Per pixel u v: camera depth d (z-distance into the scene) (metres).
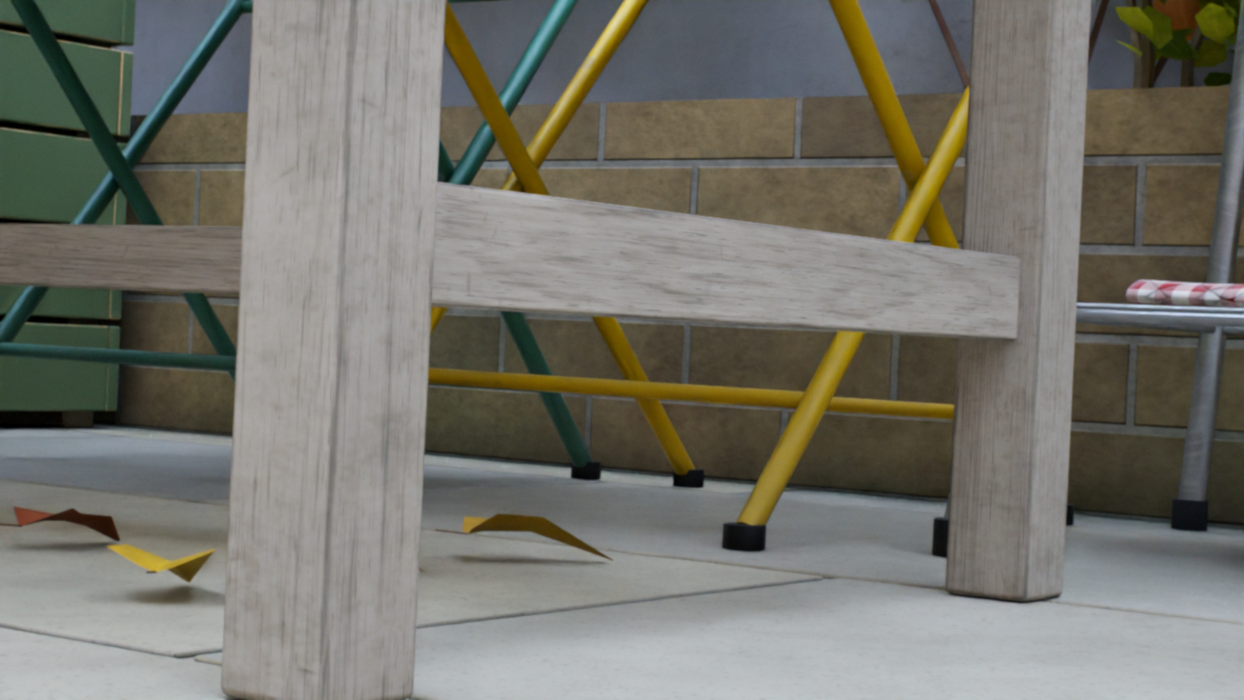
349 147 0.758
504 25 2.896
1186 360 1.852
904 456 2.002
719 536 1.528
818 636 1.032
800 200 2.072
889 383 2.013
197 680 0.822
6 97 2.404
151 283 1.214
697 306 0.955
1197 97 1.853
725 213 2.120
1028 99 1.211
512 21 2.889
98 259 1.239
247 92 3.163
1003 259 1.192
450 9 1.755
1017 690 0.895
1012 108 1.216
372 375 0.771
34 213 2.441
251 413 0.779
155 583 1.114
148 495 1.652
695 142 2.142
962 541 1.226
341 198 0.758
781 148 2.086
